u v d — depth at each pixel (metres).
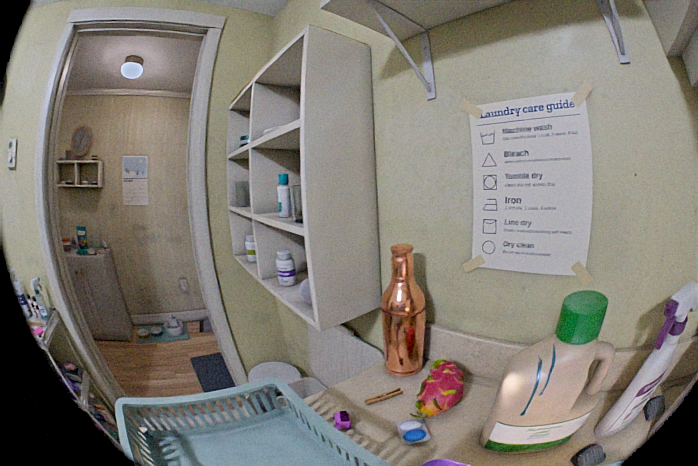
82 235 0.935
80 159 1.027
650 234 0.196
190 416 0.145
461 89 0.437
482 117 0.407
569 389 0.127
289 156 0.786
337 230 0.497
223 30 0.937
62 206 0.810
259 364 0.860
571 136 0.300
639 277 0.198
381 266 0.573
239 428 0.190
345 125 0.529
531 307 0.329
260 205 0.705
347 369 0.609
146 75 1.325
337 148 0.511
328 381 0.672
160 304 1.476
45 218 0.261
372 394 0.341
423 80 0.460
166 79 1.511
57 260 0.291
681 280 0.127
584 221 0.282
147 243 1.517
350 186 0.528
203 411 0.652
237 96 0.872
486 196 0.402
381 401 0.320
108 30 0.512
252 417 0.217
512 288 0.359
